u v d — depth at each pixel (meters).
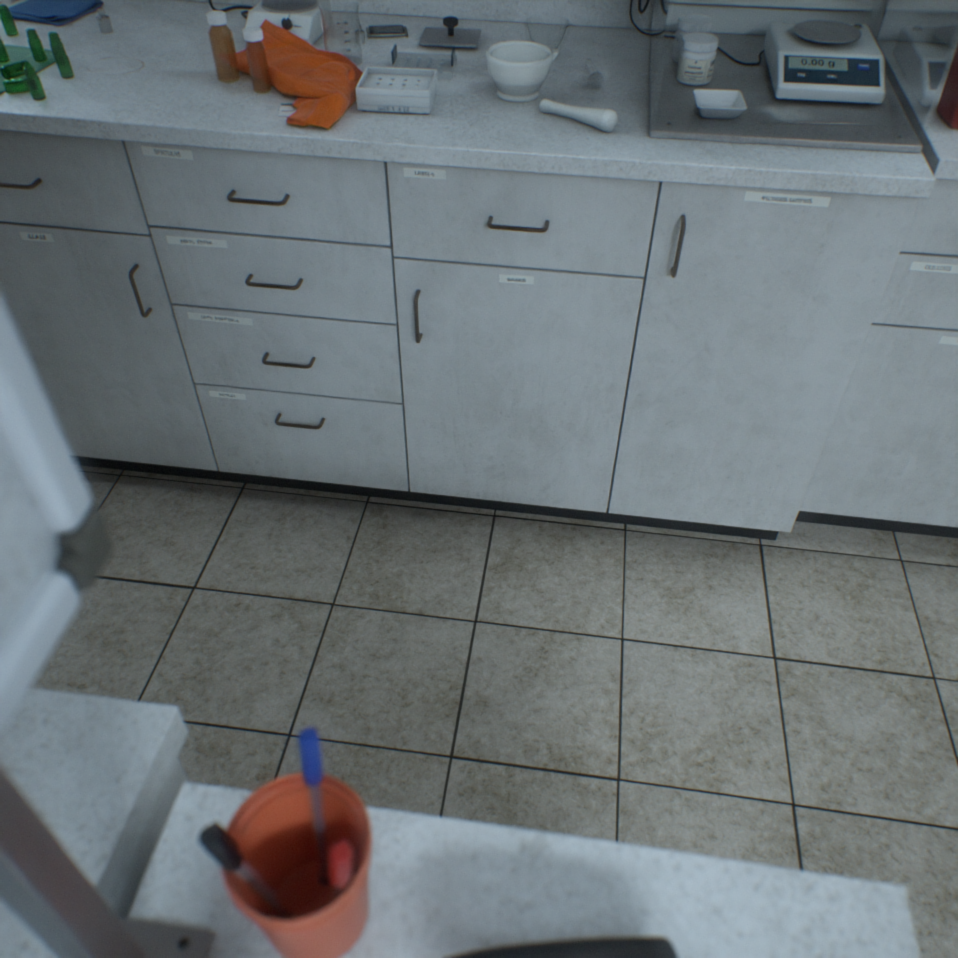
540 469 1.858
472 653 1.776
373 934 0.541
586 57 1.664
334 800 0.517
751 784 1.582
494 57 1.502
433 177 1.431
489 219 1.455
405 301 1.607
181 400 1.863
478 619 1.837
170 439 1.951
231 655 1.767
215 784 1.570
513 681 1.730
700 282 1.497
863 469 1.826
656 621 1.840
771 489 1.807
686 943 0.540
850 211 1.377
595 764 1.605
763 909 0.555
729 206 1.397
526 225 1.468
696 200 1.397
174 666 1.747
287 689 1.711
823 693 1.720
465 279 1.557
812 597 1.892
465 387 1.730
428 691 1.711
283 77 1.482
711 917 0.551
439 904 0.554
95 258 1.638
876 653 1.790
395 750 1.622
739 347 1.577
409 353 1.690
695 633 1.819
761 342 1.564
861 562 1.965
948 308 1.546
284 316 1.670
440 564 1.945
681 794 1.566
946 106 1.446
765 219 1.404
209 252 1.593
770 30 1.585
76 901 0.438
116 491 2.099
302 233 1.538
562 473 1.857
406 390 1.756
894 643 1.809
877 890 0.564
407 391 1.758
